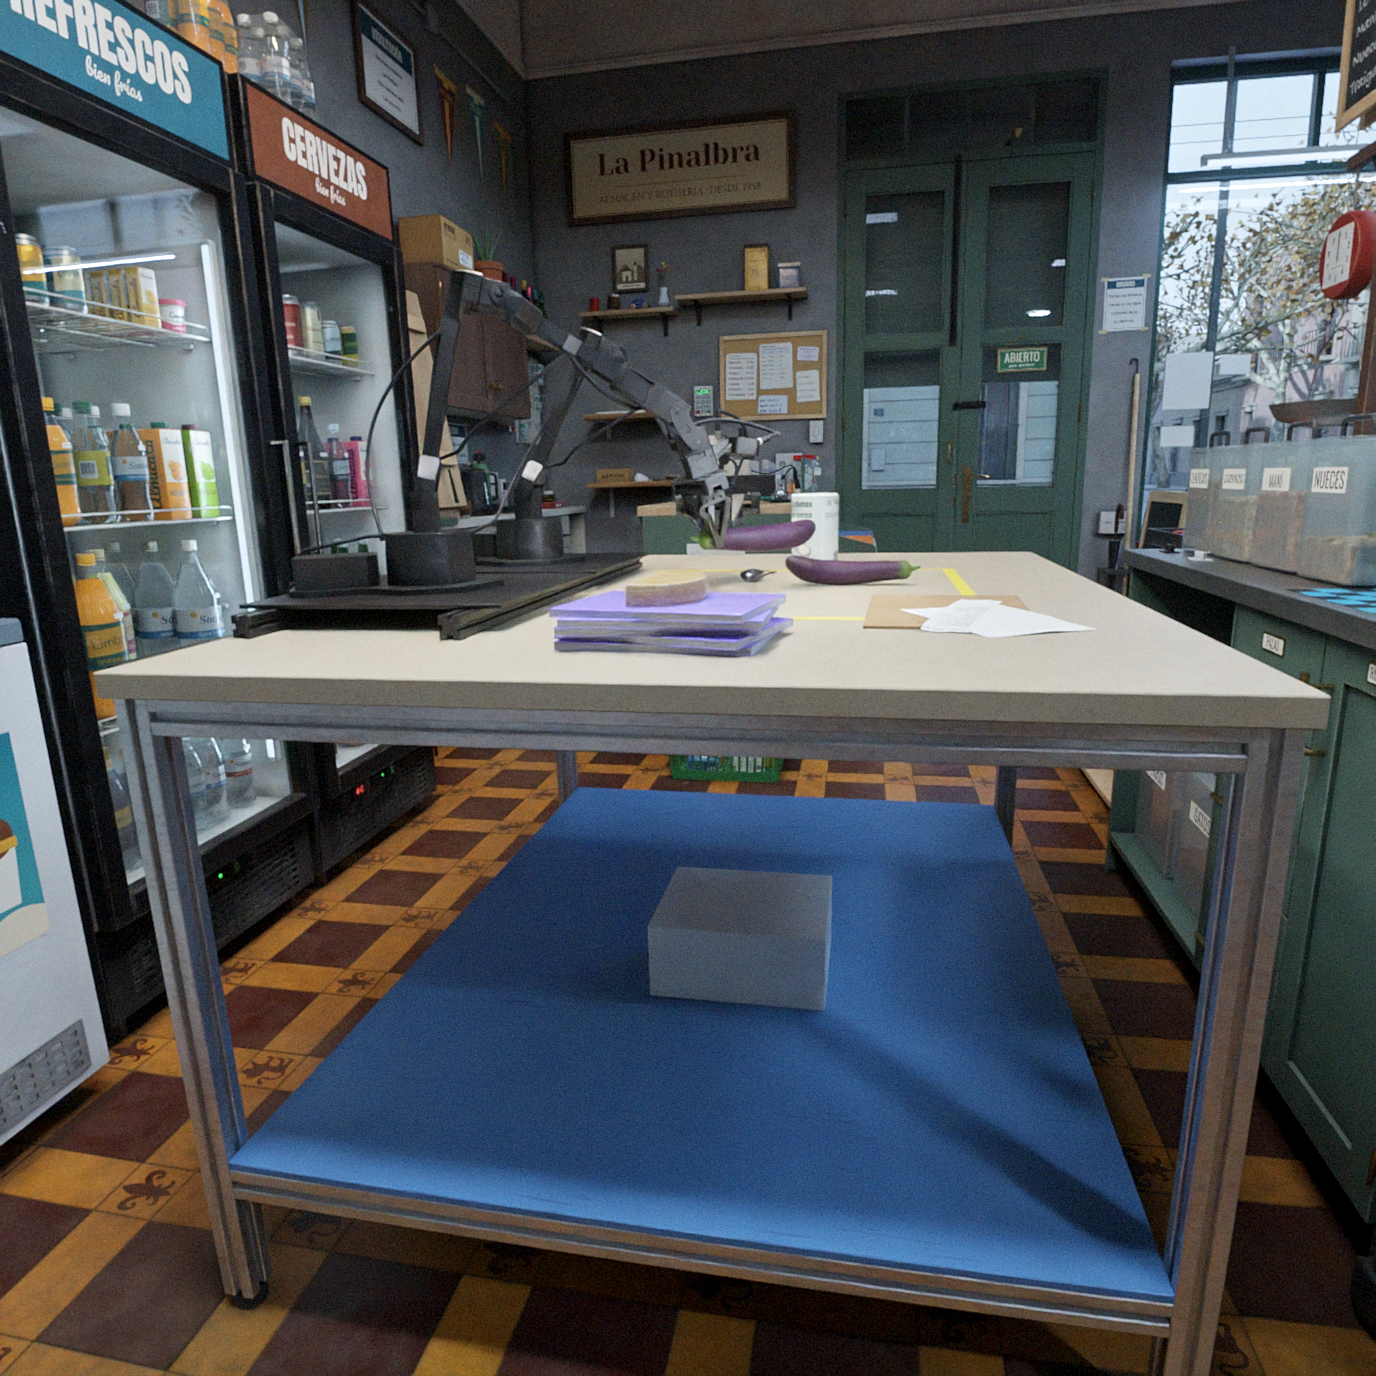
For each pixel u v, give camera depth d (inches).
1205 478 77.74
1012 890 69.10
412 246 147.53
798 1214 39.10
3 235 54.11
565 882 72.73
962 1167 41.48
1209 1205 33.72
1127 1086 60.19
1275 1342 41.82
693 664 35.63
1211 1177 33.44
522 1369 41.85
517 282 200.79
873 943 61.89
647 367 210.98
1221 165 177.68
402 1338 43.53
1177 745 30.13
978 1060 49.12
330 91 129.05
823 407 204.76
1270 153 174.77
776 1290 45.74
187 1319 44.66
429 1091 47.81
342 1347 43.10
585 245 207.31
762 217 198.63
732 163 196.95
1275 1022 53.99
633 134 199.47
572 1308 45.00
